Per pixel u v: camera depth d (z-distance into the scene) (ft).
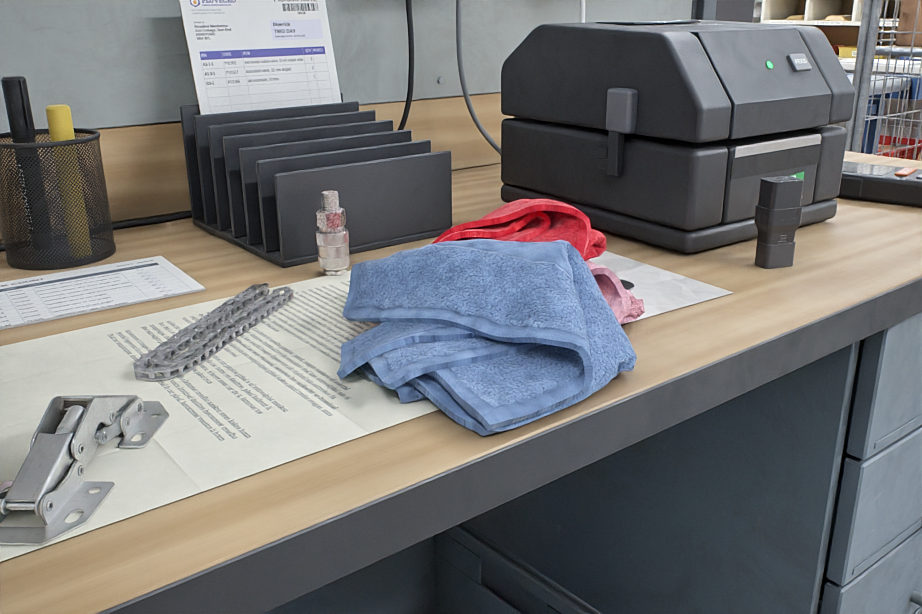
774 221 2.153
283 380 1.570
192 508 1.180
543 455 1.398
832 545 2.520
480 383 1.431
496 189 3.145
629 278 2.126
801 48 2.464
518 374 1.454
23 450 1.331
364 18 3.052
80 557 1.078
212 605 1.072
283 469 1.277
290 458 1.302
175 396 1.509
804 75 2.417
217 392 1.524
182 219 2.747
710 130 2.185
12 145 2.122
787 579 2.617
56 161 2.164
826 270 2.185
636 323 1.839
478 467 1.309
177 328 1.824
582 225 1.795
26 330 1.826
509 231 1.833
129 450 1.329
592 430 1.461
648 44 2.241
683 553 2.937
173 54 2.675
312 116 2.609
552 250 1.580
